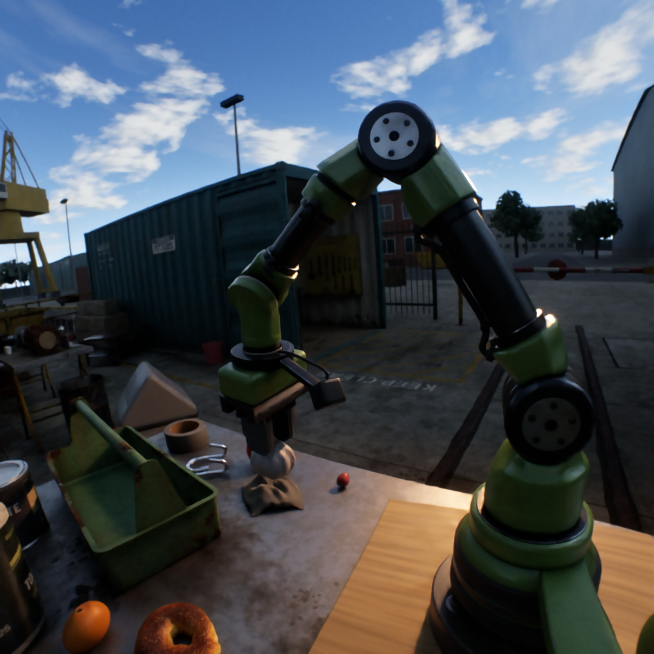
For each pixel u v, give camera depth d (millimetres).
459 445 2364
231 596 440
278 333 397
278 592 446
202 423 918
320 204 314
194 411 1718
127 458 491
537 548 259
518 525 276
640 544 417
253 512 624
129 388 1744
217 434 957
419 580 423
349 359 4694
